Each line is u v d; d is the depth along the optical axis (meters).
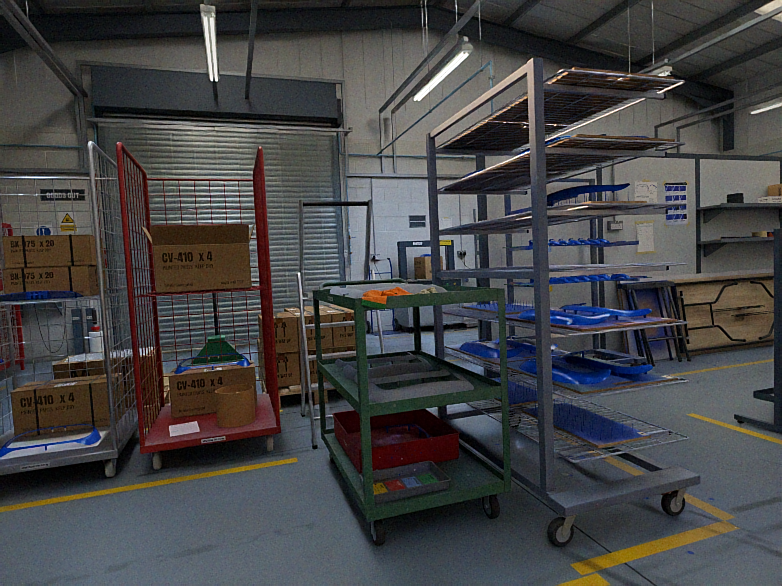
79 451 2.452
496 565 1.643
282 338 3.701
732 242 5.138
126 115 6.506
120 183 2.404
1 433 3.366
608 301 4.656
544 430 1.784
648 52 8.751
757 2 7.001
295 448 2.814
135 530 1.984
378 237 7.702
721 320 4.961
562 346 4.511
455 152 2.678
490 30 8.034
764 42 8.140
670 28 7.972
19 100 6.237
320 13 7.150
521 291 4.347
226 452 2.803
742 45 8.287
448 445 2.157
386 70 7.754
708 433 2.738
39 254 2.637
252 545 1.834
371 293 1.977
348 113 7.589
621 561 1.631
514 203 4.287
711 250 4.940
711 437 2.678
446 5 7.873
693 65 9.072
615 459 2.449
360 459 2.033
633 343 4.613
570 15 7.852
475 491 1.847
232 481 2.408
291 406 3.690
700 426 2.854
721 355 4.753
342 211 7.502
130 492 2.339
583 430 1.965
